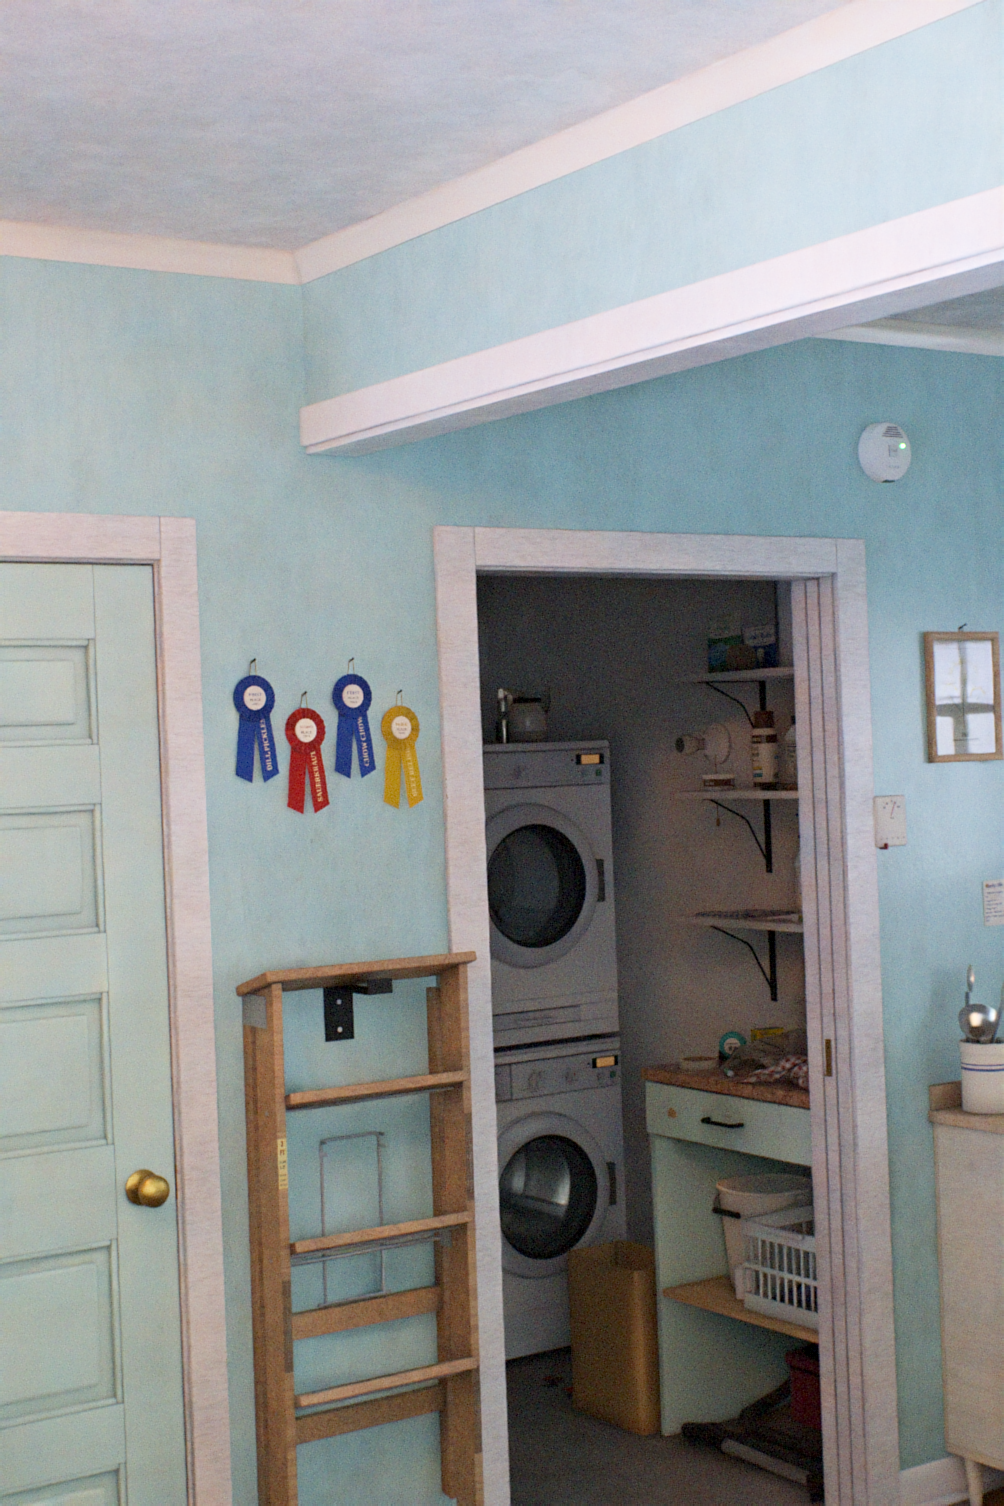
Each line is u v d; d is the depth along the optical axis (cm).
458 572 404.9
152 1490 368.3
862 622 462.4
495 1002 589.3
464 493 408.0
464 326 345.1
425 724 402.0
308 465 389.3
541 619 646.6
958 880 479.2
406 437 372.5
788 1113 480.2
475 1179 404.2
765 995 566.8
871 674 465.7
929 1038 473.1
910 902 470.8
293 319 388.2
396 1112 396.7
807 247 275.7
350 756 391.9
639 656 607.2
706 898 585.9
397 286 361.8
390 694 397.9
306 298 387.8
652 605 601.6
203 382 377.9
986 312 464.6
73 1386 361.3
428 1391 396.2
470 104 301.2
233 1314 377.3
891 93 264.4
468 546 406.3
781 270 279.7
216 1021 376.7
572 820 605.0
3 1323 354.8
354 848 392.9
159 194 342.8
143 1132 368.7
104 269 367.9
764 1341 541.5
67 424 363.5
